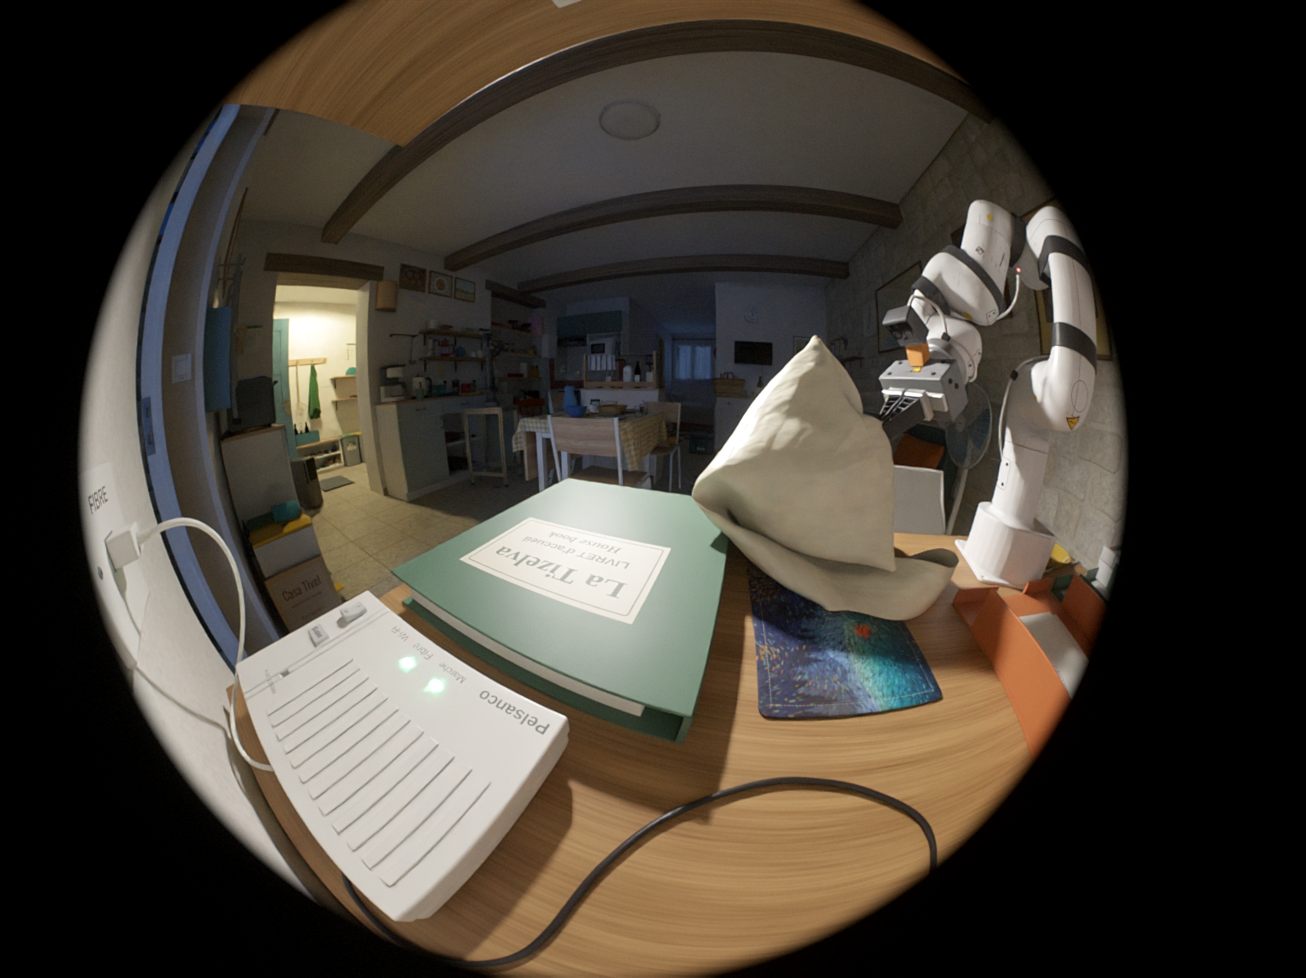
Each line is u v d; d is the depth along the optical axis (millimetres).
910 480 494
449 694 120
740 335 3840
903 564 188
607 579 234
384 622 163
